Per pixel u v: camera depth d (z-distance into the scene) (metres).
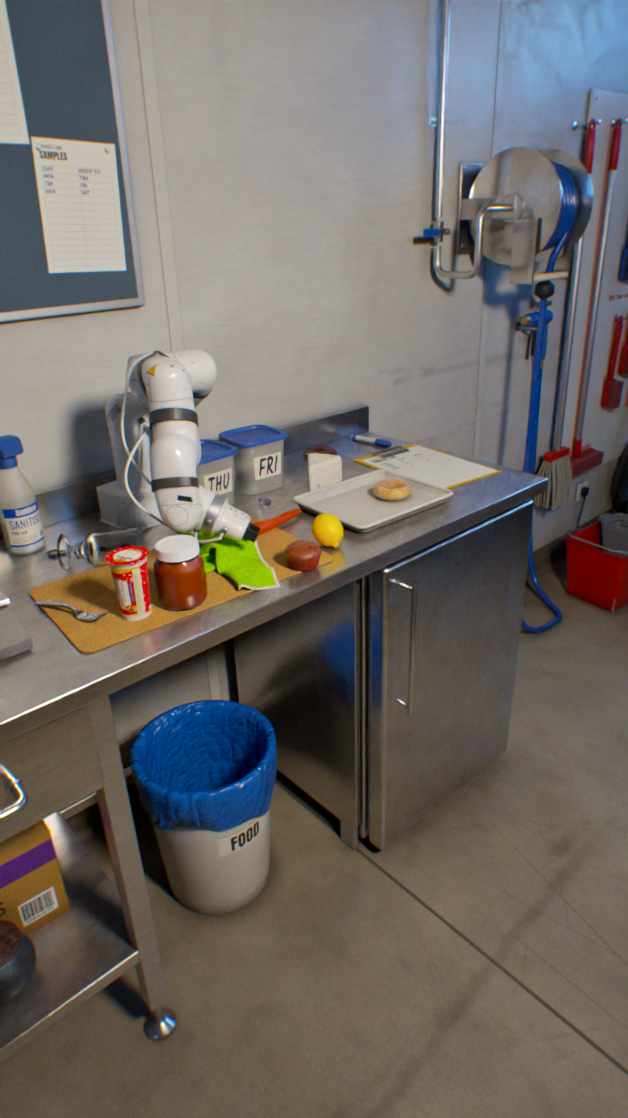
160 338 1.626
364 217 1.926
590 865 1.754
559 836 1.841
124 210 1.458
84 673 1.036
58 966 1.274
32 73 1.271
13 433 1.464
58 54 1.290
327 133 1.764
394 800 1.728
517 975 1.504
